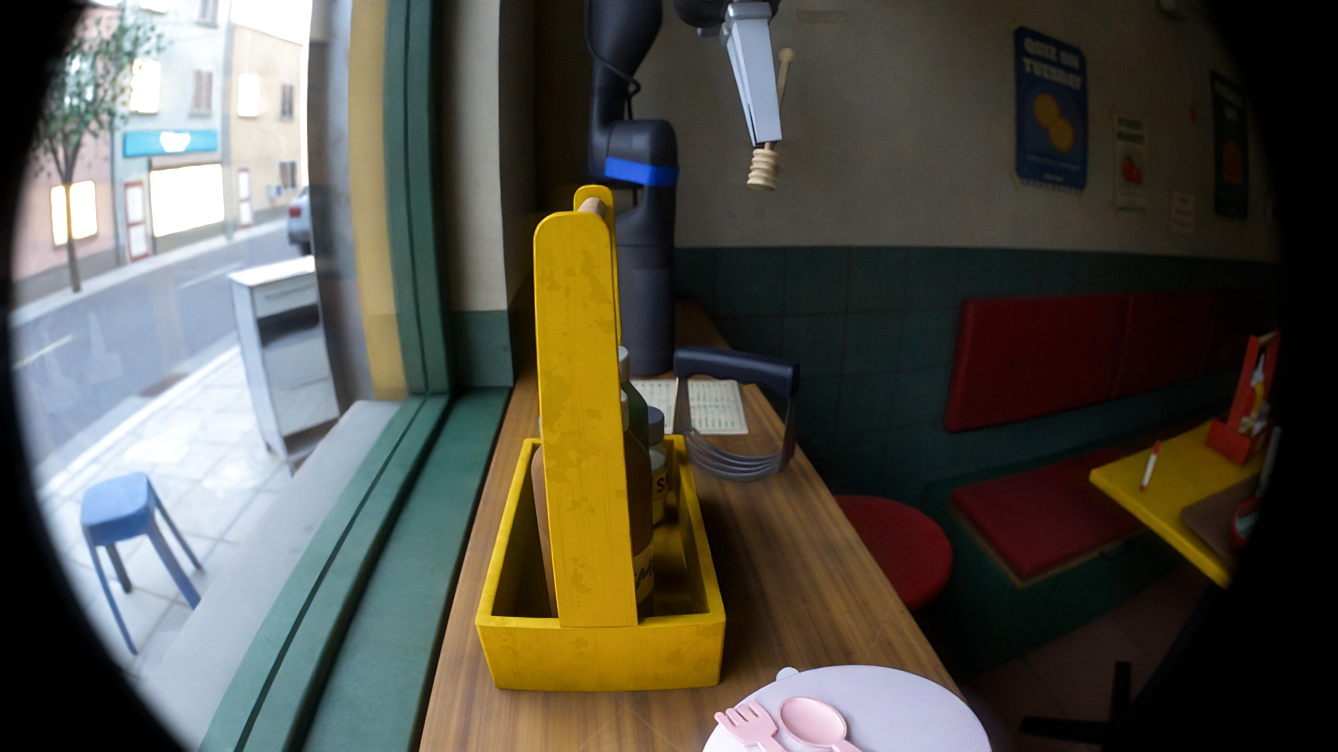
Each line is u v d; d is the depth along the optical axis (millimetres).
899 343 1281
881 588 352
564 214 210
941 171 1183
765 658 300
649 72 1080
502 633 261
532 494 442
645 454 280
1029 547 983
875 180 1176
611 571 252
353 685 257
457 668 287
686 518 383
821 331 1253
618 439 234
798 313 1237
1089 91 1158
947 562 735
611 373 226
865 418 1323
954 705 195
